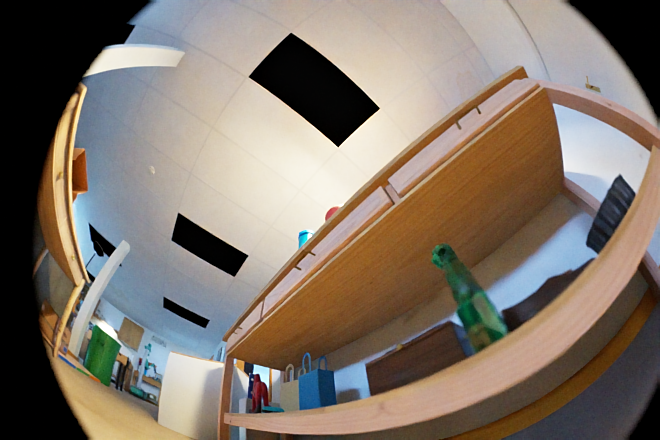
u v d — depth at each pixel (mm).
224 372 1009
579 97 182
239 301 3121
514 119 385
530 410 371
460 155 464
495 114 396
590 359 290
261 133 1568
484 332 289
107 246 1670
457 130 485
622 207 157
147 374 2723
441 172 495
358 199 671
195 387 1047
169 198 1695
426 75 1372
